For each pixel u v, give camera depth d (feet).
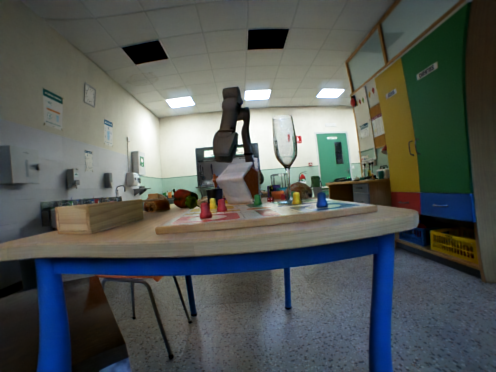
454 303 3.836
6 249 1.019
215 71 13.991
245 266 1.196
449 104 4.799
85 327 1.726
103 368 1.421
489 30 4.506
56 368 1.173
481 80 4.504
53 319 1.167
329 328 3.740
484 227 4.498
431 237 5.925
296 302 4.986
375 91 10.281
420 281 4.780
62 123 8.385
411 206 6.578
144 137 18.106
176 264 1.194
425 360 2.739
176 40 10.093
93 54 9.881
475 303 3.841
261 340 3.672
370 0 7.957
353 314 4.044
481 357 2.850
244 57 12.529
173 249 1.024
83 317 1.887
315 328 3.823
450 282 4.552
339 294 5.025
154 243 1.025
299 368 2.850
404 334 3.189
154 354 3.330
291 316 4.395
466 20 4.512
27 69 6.935
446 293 4.156
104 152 11.919
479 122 4.502
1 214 5.840
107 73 11.925
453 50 4.660
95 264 1.191
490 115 4.504
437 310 3.669
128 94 15.048
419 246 6.387
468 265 4.752
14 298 2.391
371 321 1.222
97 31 8.431
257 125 22.043
